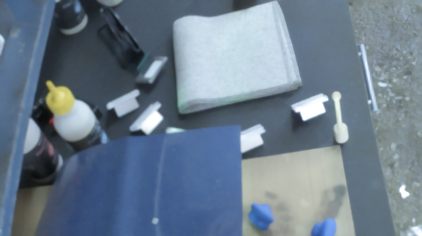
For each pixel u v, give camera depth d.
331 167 0.868
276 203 0.830
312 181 0.853
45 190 0.834
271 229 0.804
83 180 0.732
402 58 2.179
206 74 0.986
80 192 0.718
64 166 0.777
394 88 2.092
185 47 1.007
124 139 0.769
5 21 0.598
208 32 1.043
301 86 0.992
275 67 1.002
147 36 1.066
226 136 0.781
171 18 1.095
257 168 0.867
